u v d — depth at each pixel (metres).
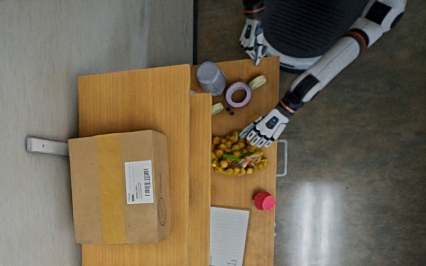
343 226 2.216
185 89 0.877
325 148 2.205
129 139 0.810
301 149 2.248
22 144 0.794
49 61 0.878
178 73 0.878
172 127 0.896
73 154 0.858
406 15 2.014
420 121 2.041
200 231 1.219
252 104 1.480
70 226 0.990
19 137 0.784
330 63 1.210
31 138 0.798
